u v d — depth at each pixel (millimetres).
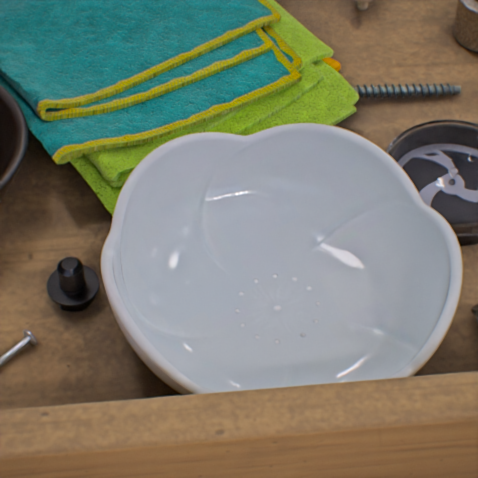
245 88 597
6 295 556
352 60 639
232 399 431
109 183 574
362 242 555
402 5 662
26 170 598
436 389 433
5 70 589
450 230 517
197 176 559
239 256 556
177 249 553
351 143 548
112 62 600
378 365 517
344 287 546
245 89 597
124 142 572
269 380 518
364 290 544
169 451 425
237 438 423
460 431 432
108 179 568
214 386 511
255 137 557
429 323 518
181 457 428
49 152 564
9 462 421
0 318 549
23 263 566
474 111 618
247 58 606
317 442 429
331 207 562
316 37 629
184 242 556
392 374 507
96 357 537
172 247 553
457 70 634
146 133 578
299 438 426
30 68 594
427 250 535
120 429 424
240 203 565
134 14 619
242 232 562
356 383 434
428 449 439
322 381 517
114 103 586
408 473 450
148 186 544
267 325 535
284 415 427
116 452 422
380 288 543
